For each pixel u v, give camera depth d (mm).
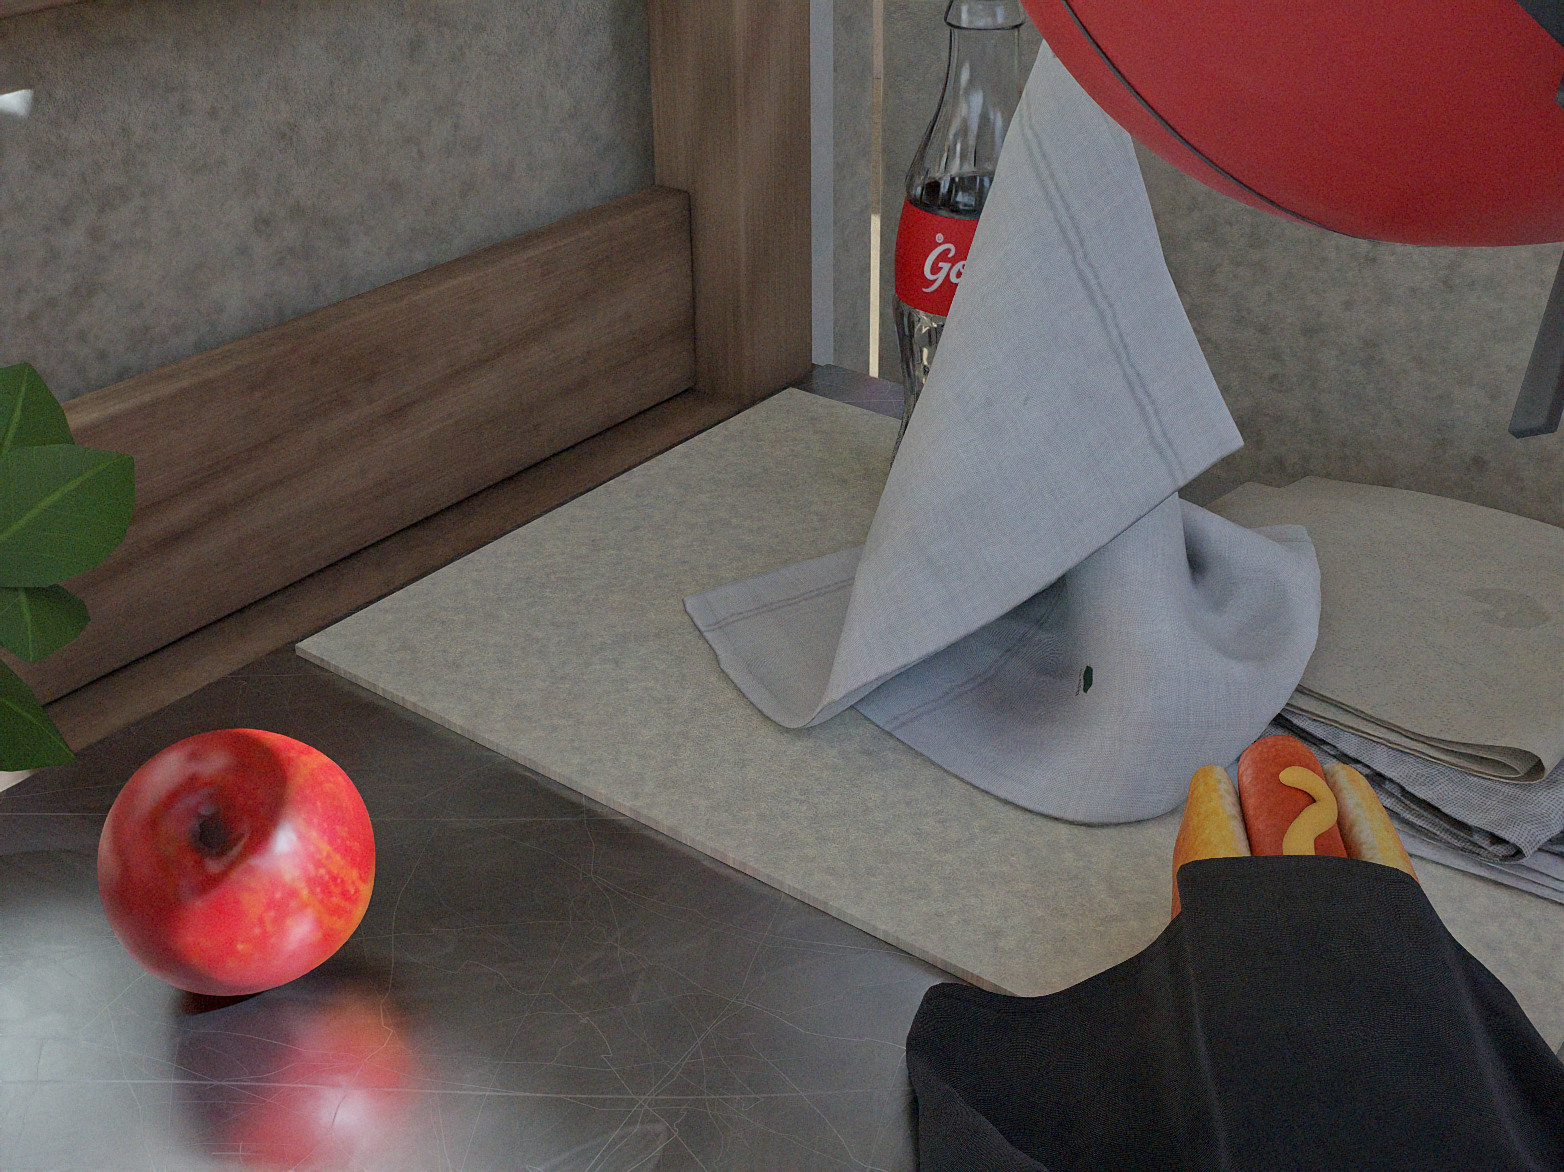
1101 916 445
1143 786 473
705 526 625
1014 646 544
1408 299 721
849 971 434
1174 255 777
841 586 583
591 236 663
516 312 644
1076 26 132
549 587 589
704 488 650
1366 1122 322
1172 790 475
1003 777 488
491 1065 408
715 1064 408
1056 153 466
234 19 565
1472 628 527
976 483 476
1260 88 125
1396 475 754
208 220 579
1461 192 129
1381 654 515
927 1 803
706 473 661
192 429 550
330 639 563
